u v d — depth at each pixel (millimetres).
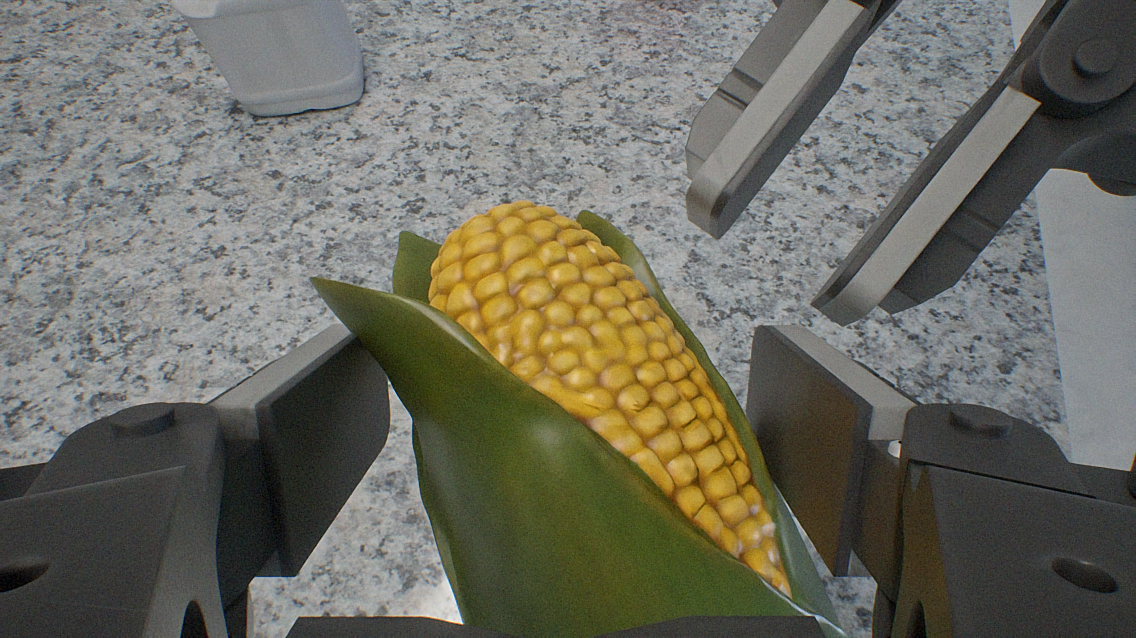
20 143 414
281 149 410
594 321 83
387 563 279
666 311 103
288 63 387
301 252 367
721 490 79
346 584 275
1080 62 77
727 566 74
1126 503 51
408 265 117
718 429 85
